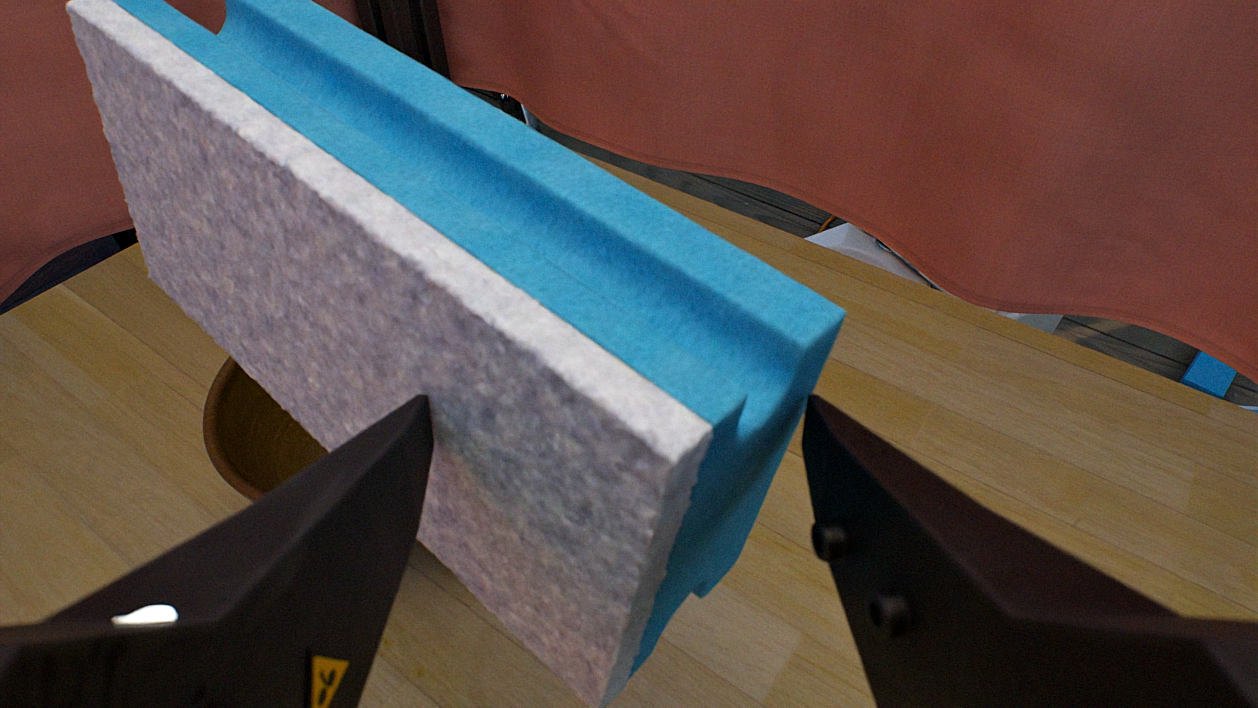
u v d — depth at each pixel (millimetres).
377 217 115
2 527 334
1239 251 368
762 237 476
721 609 306
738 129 494
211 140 137
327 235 124
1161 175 358
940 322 422
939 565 84
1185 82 326
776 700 281
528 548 124
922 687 90
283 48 168
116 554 324
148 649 62
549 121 569
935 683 87
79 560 322
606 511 104
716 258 123
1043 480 348
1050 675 67
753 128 490
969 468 353
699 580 141
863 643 105
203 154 142
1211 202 361
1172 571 316
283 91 141
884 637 93
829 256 463
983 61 368
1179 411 376
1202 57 318
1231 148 342
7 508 341
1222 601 307
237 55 149
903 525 91
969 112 385
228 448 282
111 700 59
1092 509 337
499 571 136
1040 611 73
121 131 166
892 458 103
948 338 413
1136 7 310
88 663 56
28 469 355
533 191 134
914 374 394
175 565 79
